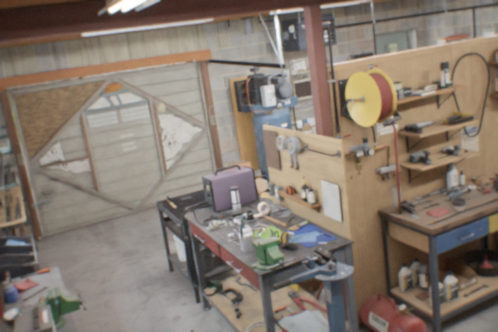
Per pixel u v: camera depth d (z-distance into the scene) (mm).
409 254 4101
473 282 3912
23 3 2481
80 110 7073
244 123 8186
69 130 7090
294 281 2916
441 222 3479
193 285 4642
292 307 3964
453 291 3722
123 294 5075
